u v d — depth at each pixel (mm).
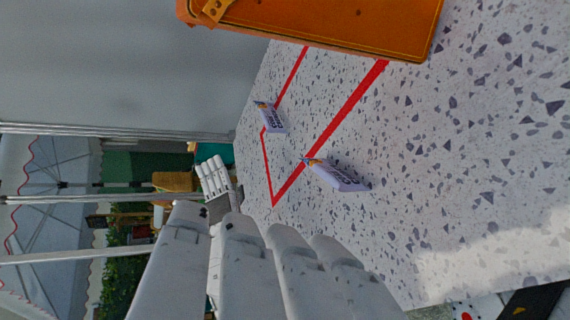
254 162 1046
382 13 346
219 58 953
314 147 664
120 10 767
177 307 64
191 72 980
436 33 384
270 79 922
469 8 345
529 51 289
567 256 259
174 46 886
